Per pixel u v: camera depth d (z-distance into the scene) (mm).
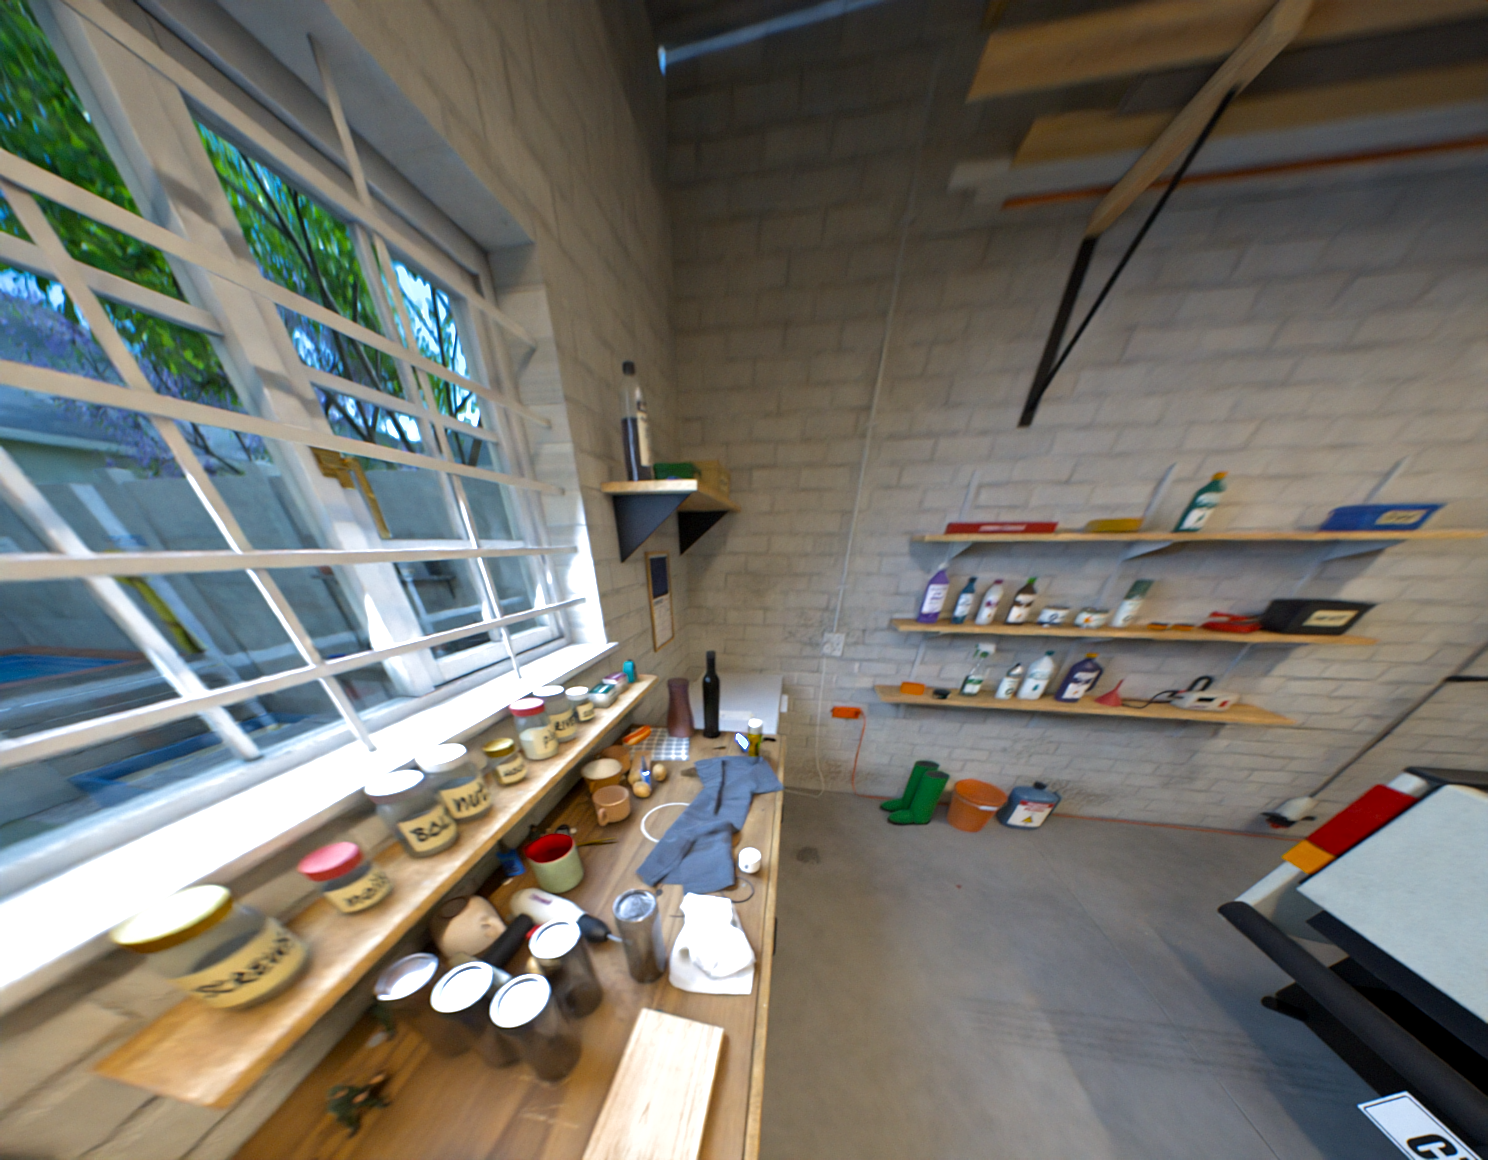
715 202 1319
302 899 483
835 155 1224
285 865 462
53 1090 322
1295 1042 1334
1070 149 1008
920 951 1634
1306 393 1329
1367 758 1958
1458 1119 818
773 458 1689
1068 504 1604
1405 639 1661
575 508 1010
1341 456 1397
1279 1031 1364
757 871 812
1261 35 756
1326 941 1282
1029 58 818
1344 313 1225
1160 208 976
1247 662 1812
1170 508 1556
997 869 2041
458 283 645
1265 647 1710
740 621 2122
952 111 1146
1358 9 744
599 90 890
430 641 664
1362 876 1015
